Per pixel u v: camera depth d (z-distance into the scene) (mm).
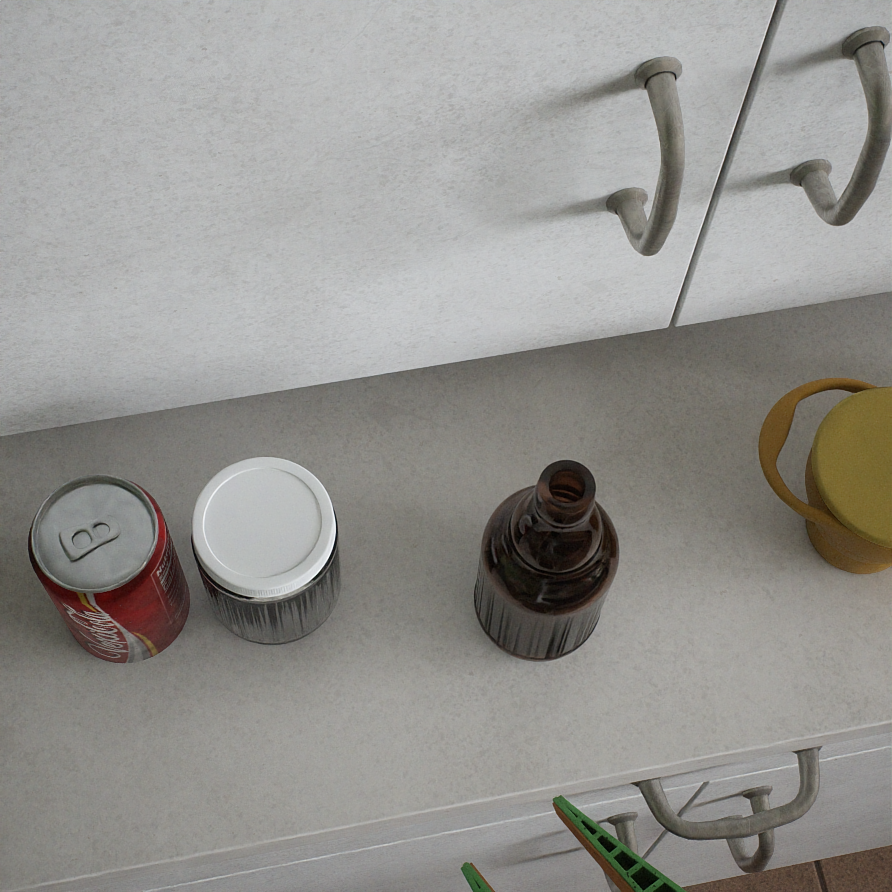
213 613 884
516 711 867
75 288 753
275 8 601
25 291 747
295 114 664
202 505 810
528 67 666
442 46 642
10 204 682
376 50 636
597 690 873
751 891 1576
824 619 893
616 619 890
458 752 857
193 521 806
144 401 872
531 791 851
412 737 859
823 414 945
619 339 961
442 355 892
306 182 710
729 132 741
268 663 874
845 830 1355
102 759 850
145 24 595
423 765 853
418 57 645
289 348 849
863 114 750
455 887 1213
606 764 857
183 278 764
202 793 844
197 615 884
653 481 924
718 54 684
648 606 893
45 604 883
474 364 952
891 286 924
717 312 910
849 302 976
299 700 866
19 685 865
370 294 813
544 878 1263
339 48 630
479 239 785
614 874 626
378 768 852
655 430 938
